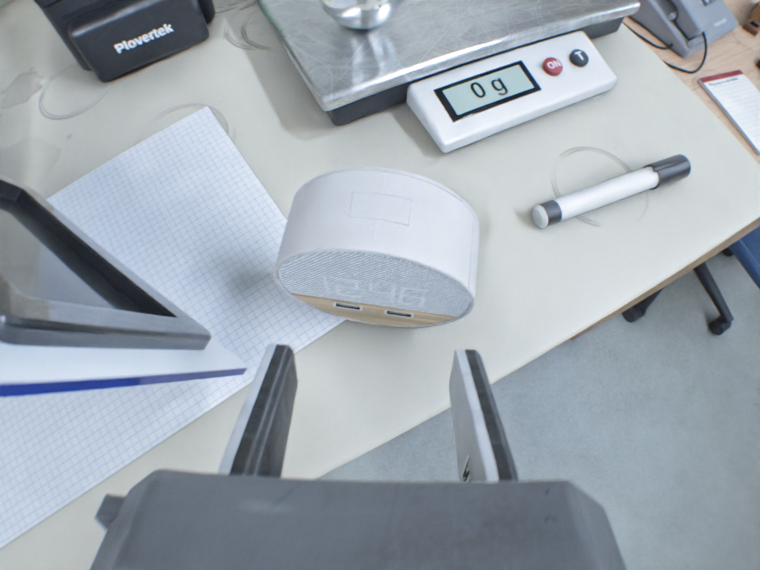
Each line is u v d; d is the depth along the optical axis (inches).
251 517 3.02
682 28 21.60
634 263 10.48
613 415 43.16
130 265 10.25
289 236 6.97
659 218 10.99
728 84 21.55
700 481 40.48
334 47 10.97
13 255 6.41
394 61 10.78
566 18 11.70
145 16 11.25
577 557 2.81
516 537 2.95
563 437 42.37
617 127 12.14
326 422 9.01
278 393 4.88
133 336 6.16
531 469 41.23
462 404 5.12
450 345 9.66
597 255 10.54
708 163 11.77
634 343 46.05
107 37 11.16
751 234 30.77
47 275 6.69
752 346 45.94
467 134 11.09
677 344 46.03
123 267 8.95
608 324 46.85
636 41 13.73
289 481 3.29
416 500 3.20
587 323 9.89
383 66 10.70
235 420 8.99
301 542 2.89
